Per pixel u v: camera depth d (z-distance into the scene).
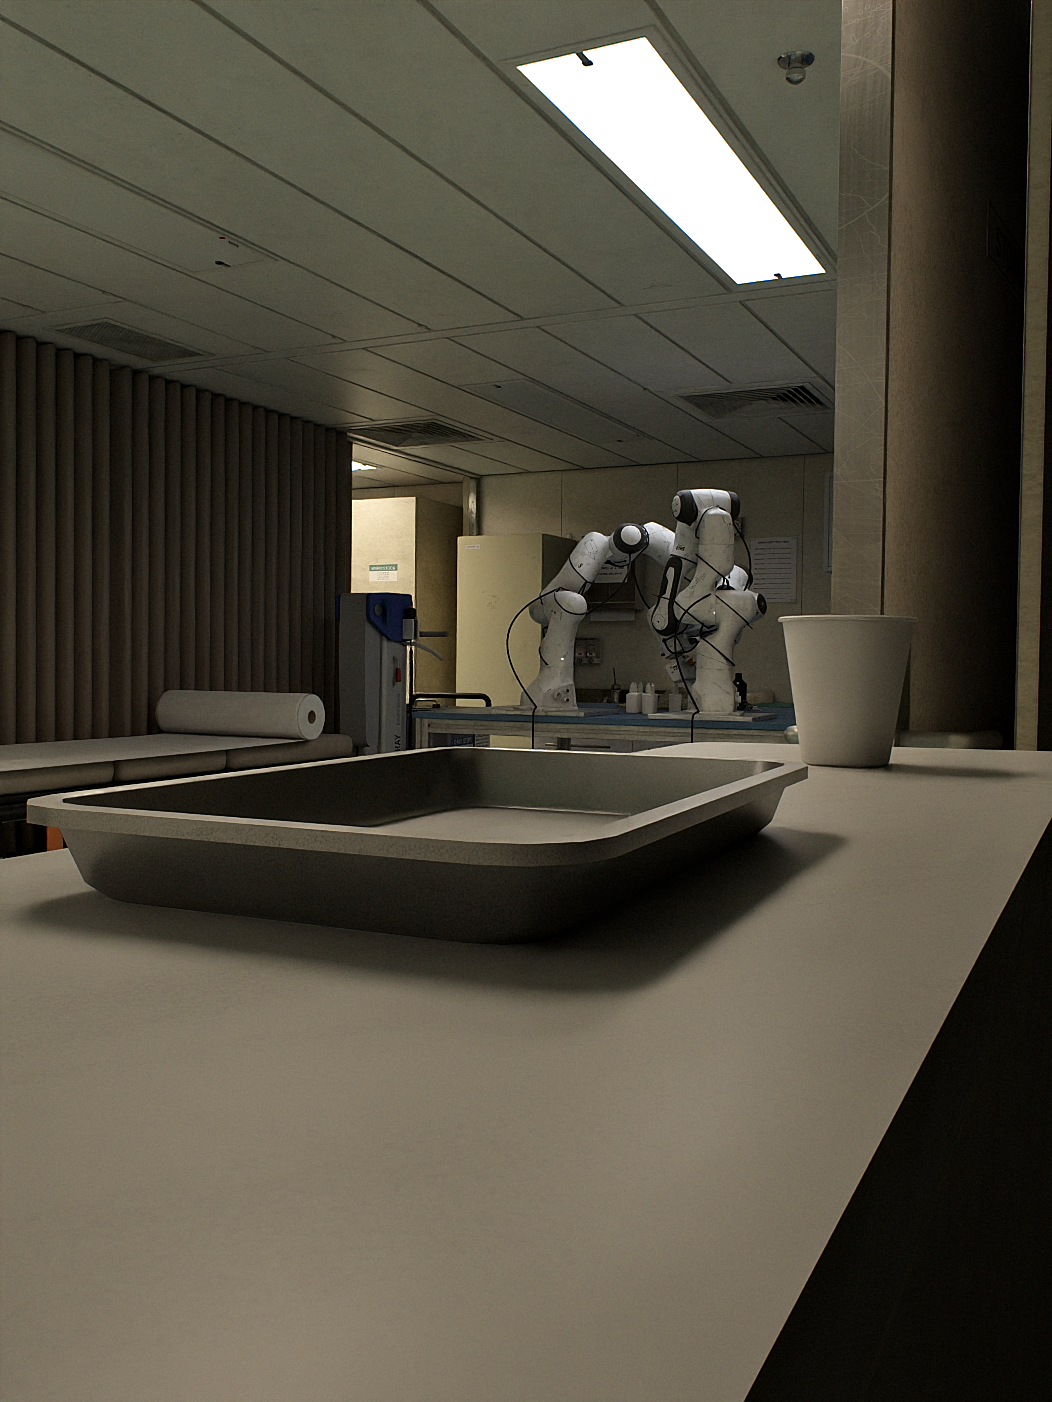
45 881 0.296
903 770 0.637
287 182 2.497
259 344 3.772
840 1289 0.122
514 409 4.676
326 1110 0.148
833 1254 0.118
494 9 1.816
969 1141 0.224
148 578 4.160
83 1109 0.147
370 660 4.731
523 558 5.840
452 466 6.097
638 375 4.119
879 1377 0.143
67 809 0.259
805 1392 0.109
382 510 6.260
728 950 0.233
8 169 2.426
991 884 0.307
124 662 4.079
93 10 1.832
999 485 1.441
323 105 2.138
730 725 3.645
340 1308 0.103
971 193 1.288
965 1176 0.219
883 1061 0.169
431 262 2.975
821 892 0.293
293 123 2.211
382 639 4.811
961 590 1.294
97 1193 0.124
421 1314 0.102
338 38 1.906
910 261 1.099
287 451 4.826
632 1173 0.131
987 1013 0.249
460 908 0.231
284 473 4.824
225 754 3.612
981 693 1.387
